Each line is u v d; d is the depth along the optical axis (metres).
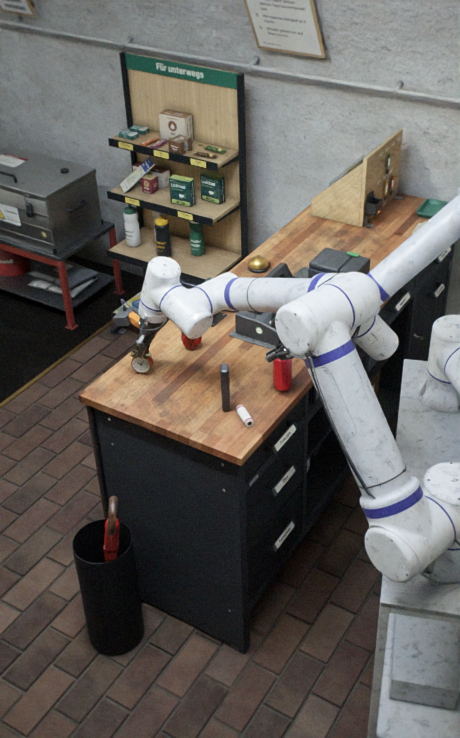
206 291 2.601
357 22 3.508
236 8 3.770
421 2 3.282
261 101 4.144
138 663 3.103
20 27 4.646
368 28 3.511
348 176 3.597
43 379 4.479
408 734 2.705
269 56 3.922
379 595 3.319
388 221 3.726
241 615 3.000
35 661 3.124
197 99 4.124
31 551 3.539
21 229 4.662
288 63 3.888
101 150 4.938
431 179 3.931
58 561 3.492
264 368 2.892
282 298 2.376
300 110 4.051
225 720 2.920
